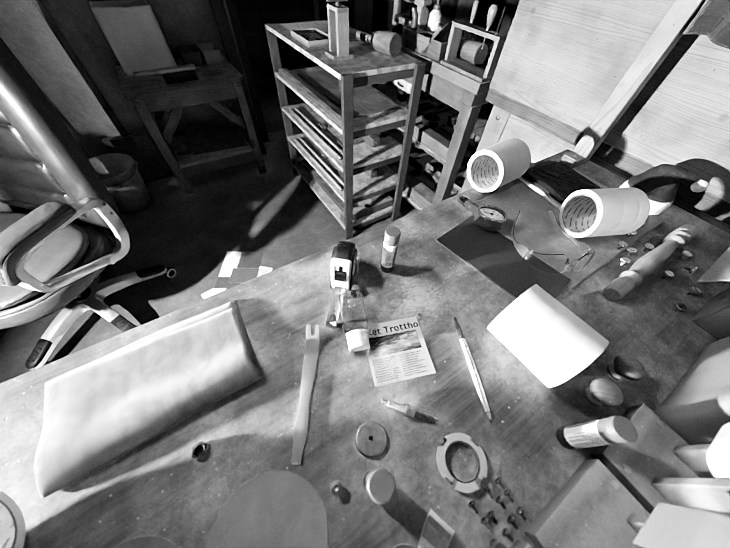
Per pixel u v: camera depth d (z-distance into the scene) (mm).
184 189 1821
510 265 520
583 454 341
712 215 658
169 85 1425
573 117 810
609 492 299
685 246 586
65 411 330
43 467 290
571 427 333
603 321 461
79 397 341
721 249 587
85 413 328
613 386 360
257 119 2155
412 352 408
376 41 1127
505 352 418
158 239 1598
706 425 317
